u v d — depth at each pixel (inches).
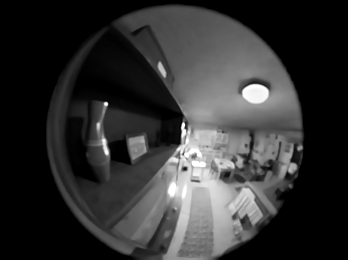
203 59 11.68
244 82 13.79
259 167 75.37
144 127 25.85
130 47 2.84
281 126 23.51
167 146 32.70
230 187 73.46
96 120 5.53
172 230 15.62
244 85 15.12
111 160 12.47
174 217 23.81
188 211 47.21
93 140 5.15
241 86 16.45
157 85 10.74
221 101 34.52
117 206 3.82
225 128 170.62
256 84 10.61
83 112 6.02
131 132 19.76
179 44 8.23
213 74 16.42
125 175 9.44
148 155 19.88
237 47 4.29
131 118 19.05
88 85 5.30
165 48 9.47
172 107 24.32
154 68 6.58
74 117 4.33
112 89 9.94
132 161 13.27
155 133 34.63
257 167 78.37
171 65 15.58
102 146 6.21
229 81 16.91
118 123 14.88
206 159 167.17
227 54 7.52
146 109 25.44
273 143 62.48
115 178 7.91
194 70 16.71
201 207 50.67
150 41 4.71
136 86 10.59
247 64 6.95
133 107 19.04
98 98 8.46
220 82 19.25
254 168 81.08
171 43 8.02
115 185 6.61
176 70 17.73
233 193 60.22
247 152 124.14
